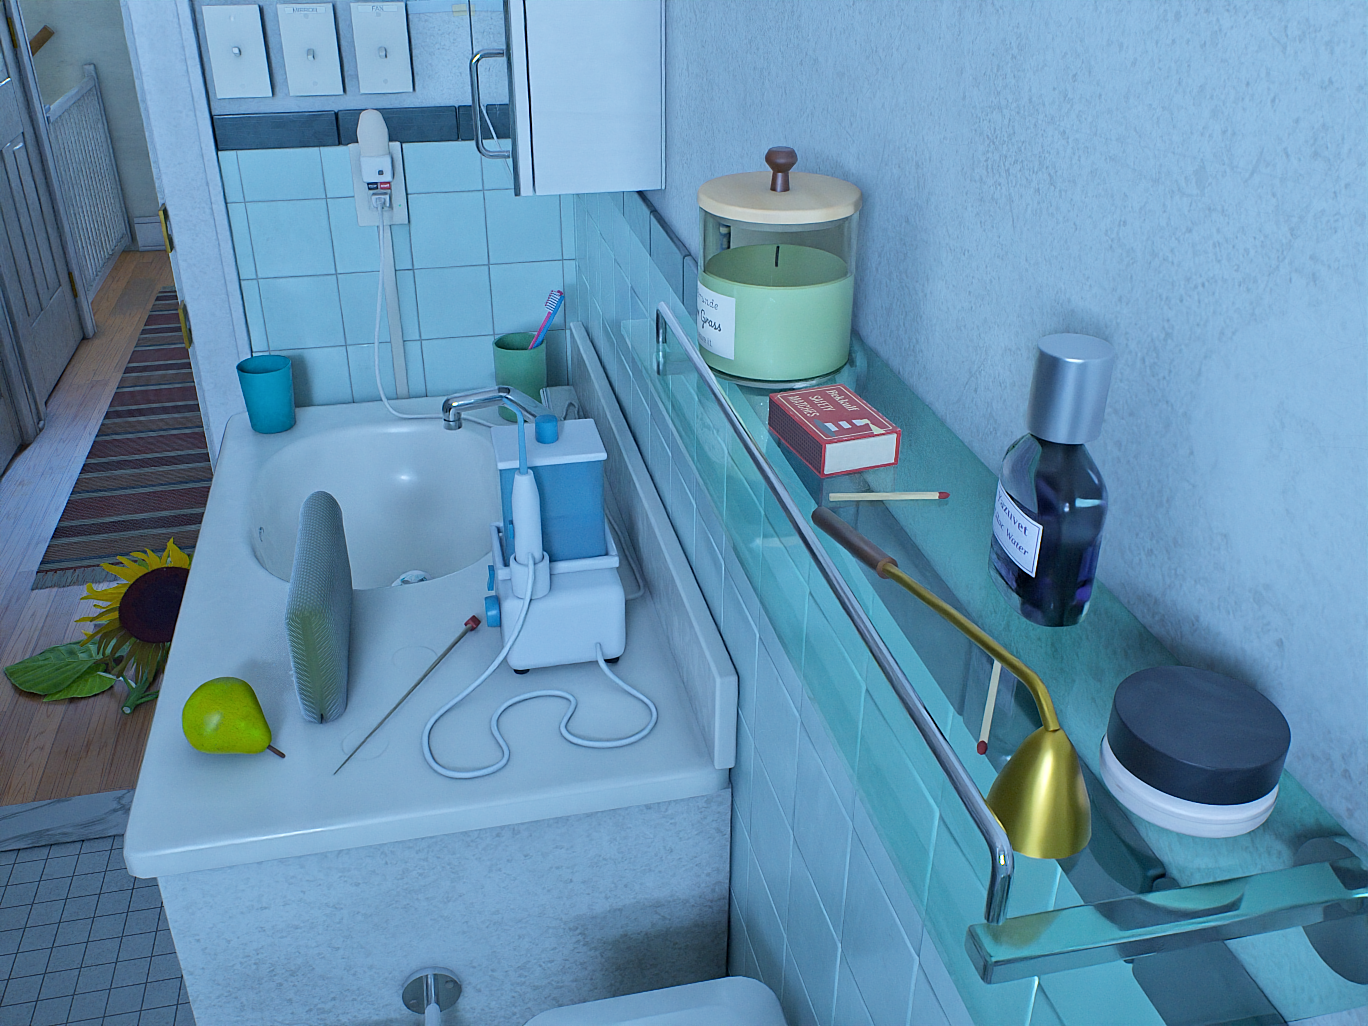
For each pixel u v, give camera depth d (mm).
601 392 1574
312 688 1118
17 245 3685
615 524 1462
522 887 1111
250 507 1521
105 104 4959
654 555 1280
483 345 1874
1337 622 343
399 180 1713
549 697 1175
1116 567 453
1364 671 335
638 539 1373
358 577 1622
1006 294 516
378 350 1686
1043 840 330
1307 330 343
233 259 1717
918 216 597
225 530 1458
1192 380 397
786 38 770
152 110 1610
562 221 1811
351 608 1306
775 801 969
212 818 1028
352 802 1046
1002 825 336
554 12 1076
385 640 1258
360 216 1724
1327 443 340
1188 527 407
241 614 1300
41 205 3965
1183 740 336
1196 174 384
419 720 1144
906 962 706
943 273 576
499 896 1110
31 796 2245
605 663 1224
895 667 367
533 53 1088
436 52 1670
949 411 585
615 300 1503
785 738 920
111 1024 1813
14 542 3057
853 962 807
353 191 1726
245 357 1784
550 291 1857
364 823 1027
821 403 559
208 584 1352
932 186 578
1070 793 329
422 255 1790
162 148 1634
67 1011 1833
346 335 1821
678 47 1062
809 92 737
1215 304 382
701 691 1106
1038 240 485
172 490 3293
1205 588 401
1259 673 379
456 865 1082
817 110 726
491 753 1103
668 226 1169
